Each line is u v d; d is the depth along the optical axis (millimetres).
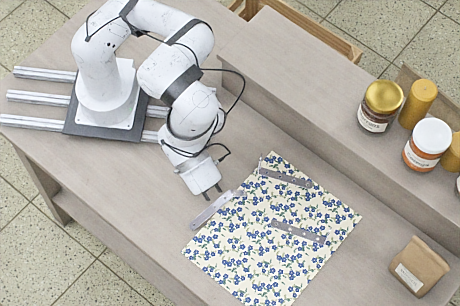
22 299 2317
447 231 1533
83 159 1684
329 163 1675
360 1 2797
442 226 1532
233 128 1718
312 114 1576
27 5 2786
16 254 2379
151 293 2326
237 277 1567
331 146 1606
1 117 1709
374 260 1586
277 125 1713
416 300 1550
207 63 1792
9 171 2500
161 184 1659
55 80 1764
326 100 1590
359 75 1616
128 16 1488
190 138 1433
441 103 1963
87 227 2164
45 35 2730
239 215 1626
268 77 1614
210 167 1587
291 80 1611
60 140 1704
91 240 2399
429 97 1445
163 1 1869
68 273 2353
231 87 1731
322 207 1634
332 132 1558
